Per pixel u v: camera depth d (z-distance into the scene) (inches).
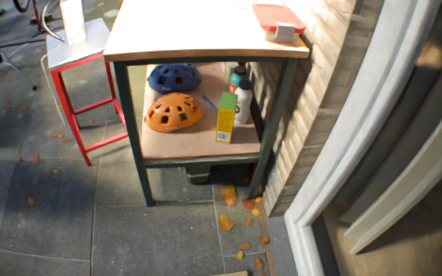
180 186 55.78
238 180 57.55
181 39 28.73
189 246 47.37
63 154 58.73
